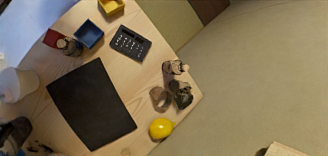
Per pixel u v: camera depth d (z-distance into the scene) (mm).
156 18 1037
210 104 366
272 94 226
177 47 1158
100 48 267
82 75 248
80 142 264
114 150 307
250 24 585
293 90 181
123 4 250
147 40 305
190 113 395
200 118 348
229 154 203
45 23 295
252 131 205
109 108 282
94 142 272
